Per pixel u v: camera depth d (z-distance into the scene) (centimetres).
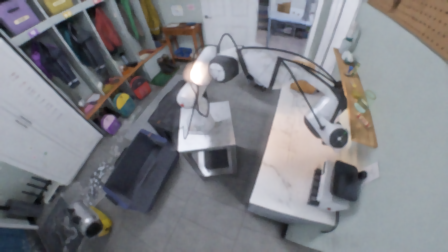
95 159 172.6
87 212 105.1
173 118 155.5
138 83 217.3
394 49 40.2
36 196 115.9
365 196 42.6
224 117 110.6
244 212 135.7
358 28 72.7
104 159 172.8
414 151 27.1
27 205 103.0
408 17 30.2
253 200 63.4
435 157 20.5
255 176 157.2
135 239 117.6
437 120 21.6
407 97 32.9
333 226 54.8
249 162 167.1
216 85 246.6
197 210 138.1
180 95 72.0
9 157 75.2
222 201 143.1
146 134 146.9
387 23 44.0
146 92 238.8
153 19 222.5
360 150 55.5
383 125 43.4
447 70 19.5
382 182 36.6
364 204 41.5
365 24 63.8
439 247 13.5
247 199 143.2
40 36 99.8
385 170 36.9
